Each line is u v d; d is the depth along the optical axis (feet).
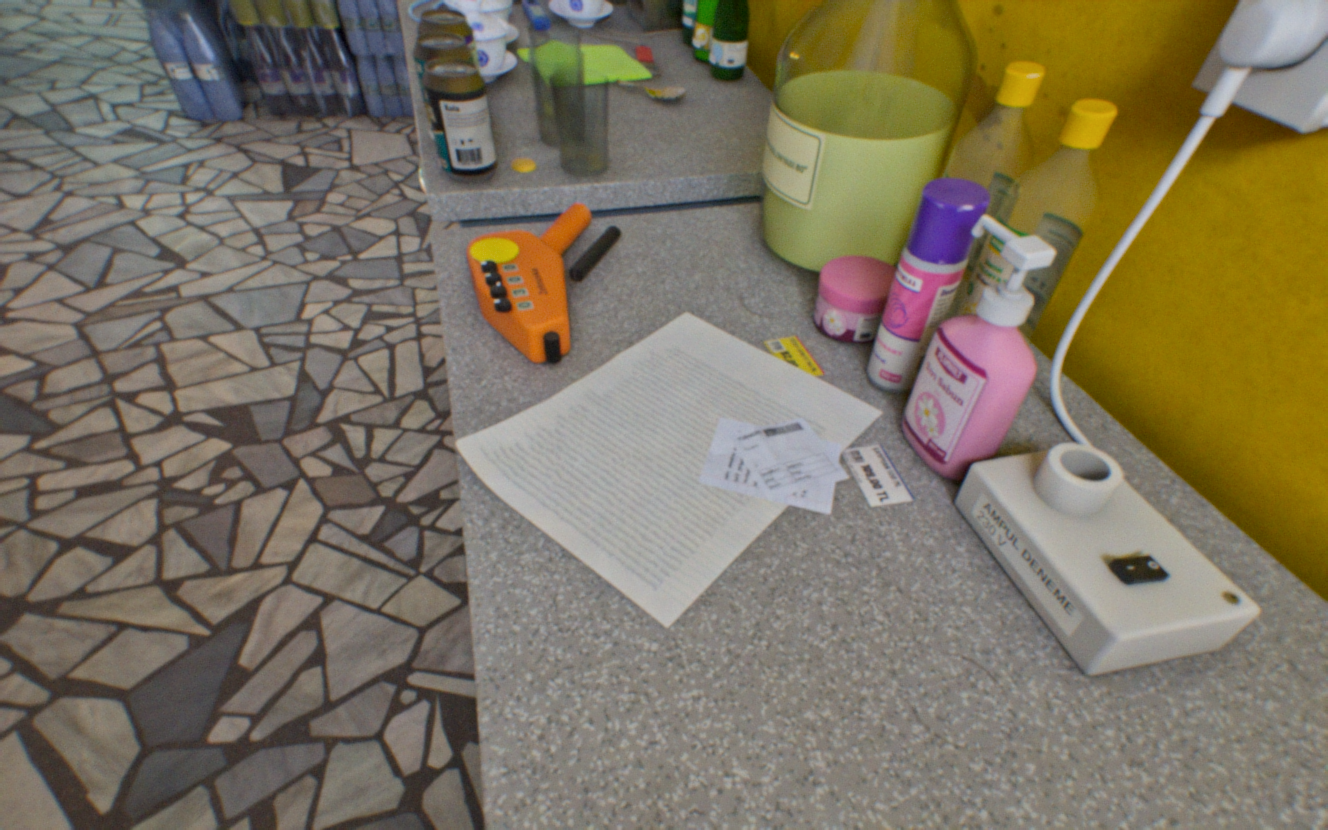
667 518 1.729
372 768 4.045
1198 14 1.820
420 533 5.156
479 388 2.042
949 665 1.503
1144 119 1.962
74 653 4.486
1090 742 1.414
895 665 1.495
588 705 1.403
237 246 7.616
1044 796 1.340
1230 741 1.440
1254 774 1.401
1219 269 1.832
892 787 1.330
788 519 1.753
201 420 5.850
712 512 1.753
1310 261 1.663
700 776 1.322
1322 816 1.363
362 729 4.187
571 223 2.526
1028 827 1.303
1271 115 1.552
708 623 1.539
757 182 3.235
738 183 3.212
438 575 4.911
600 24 4.447
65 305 6.767
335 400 6.085
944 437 1.809
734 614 1.558
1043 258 1.540
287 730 4.183
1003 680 1.488
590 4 4.290
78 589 4.781
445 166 2.936
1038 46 2.250
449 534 5.159
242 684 4.362
